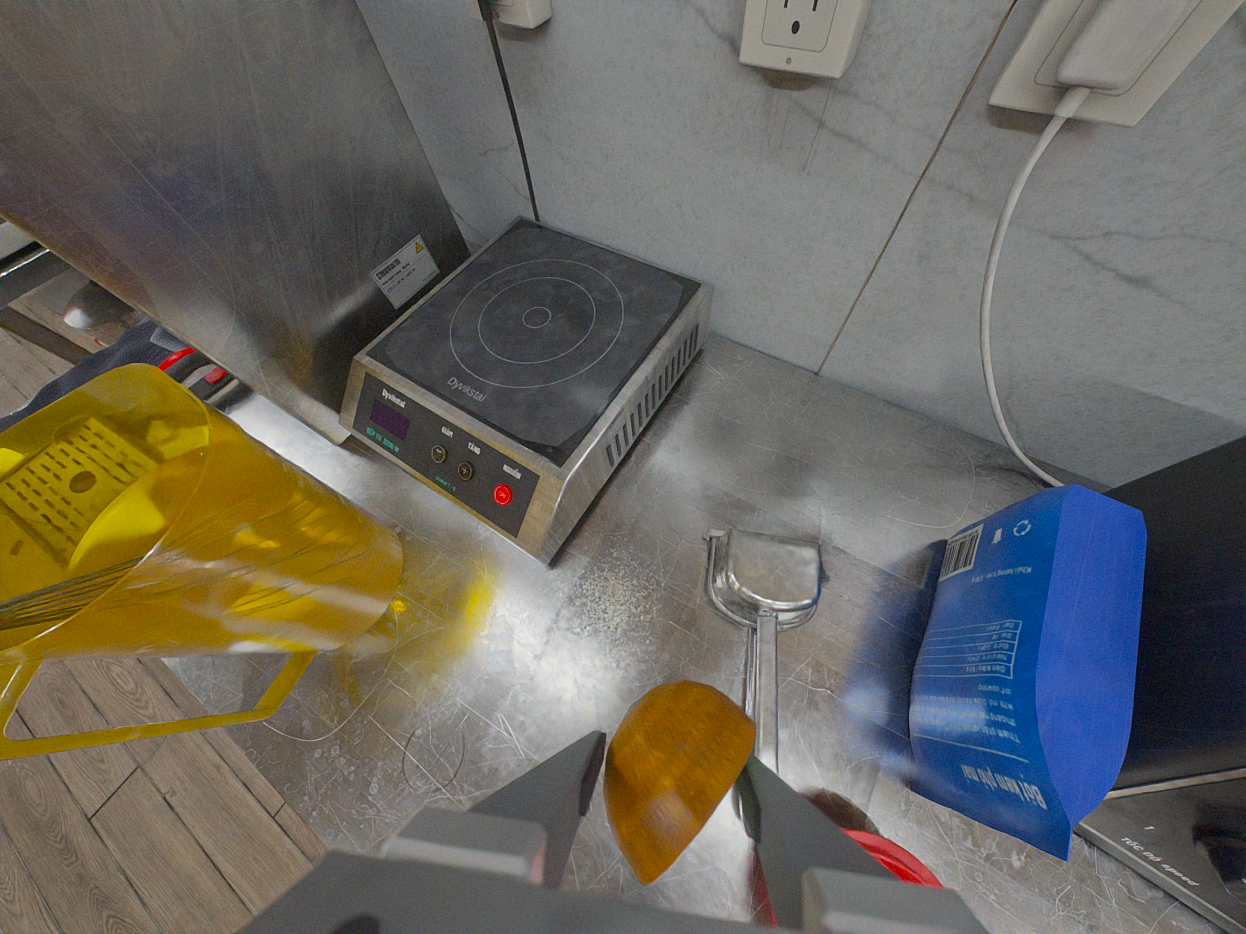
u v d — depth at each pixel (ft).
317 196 1.343
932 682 1.102
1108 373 1.274
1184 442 1.311
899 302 1.444
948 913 0.205
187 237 1.130
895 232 1.282
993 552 1.114
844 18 0.907
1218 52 0.768
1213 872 0.838
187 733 3.625
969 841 1.077
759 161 1.327
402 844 0.224
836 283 1.512
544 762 0.362
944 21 0.910
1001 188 1.073
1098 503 1.008
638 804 0.367
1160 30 0.678
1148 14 0.672
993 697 0.887
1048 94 0.839
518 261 1.775
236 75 1.079
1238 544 0.850
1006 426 1.599
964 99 0.994
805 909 0.222
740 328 1.932
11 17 0.799
